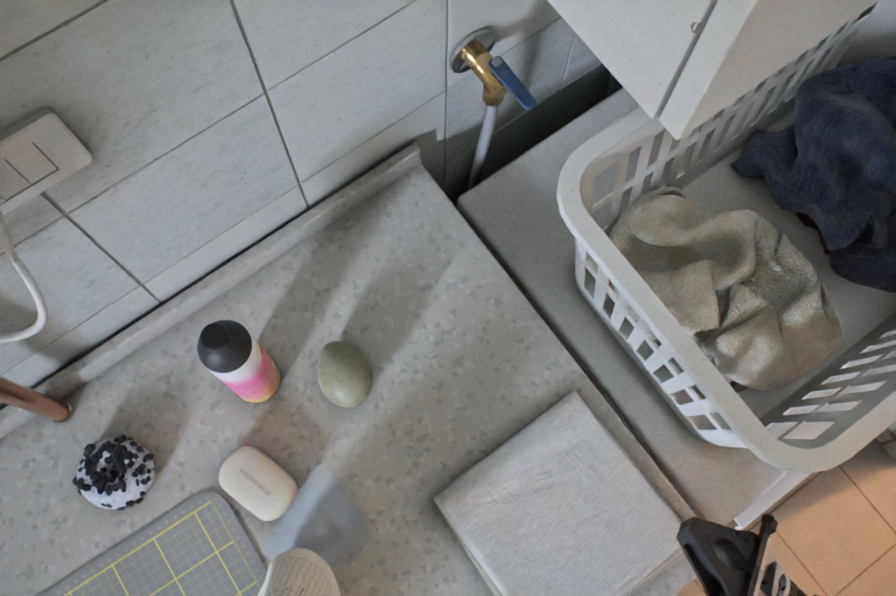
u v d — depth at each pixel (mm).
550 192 1133
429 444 986
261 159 872
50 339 907
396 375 1010
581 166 860
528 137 1317
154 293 969
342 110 893
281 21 709
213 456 981
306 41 754
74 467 976
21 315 833
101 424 990
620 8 487
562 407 973
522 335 1025
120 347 981
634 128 872
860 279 1035
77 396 999
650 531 940
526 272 1100
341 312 1031
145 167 759
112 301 923
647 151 945
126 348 993
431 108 1022
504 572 926
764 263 991
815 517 1840
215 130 779
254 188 913
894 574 1807
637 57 502
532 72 1121
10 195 663
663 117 520
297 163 927
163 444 984
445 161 1192
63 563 946
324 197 1040
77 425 990
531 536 939
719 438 949
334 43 784
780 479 1028
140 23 612
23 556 947
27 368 928
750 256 971
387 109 954
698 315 967
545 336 1025
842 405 1054
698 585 1798
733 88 502
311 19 733
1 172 635
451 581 943
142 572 941
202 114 747
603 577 926
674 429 1043
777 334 957
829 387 974
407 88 943
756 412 1046
